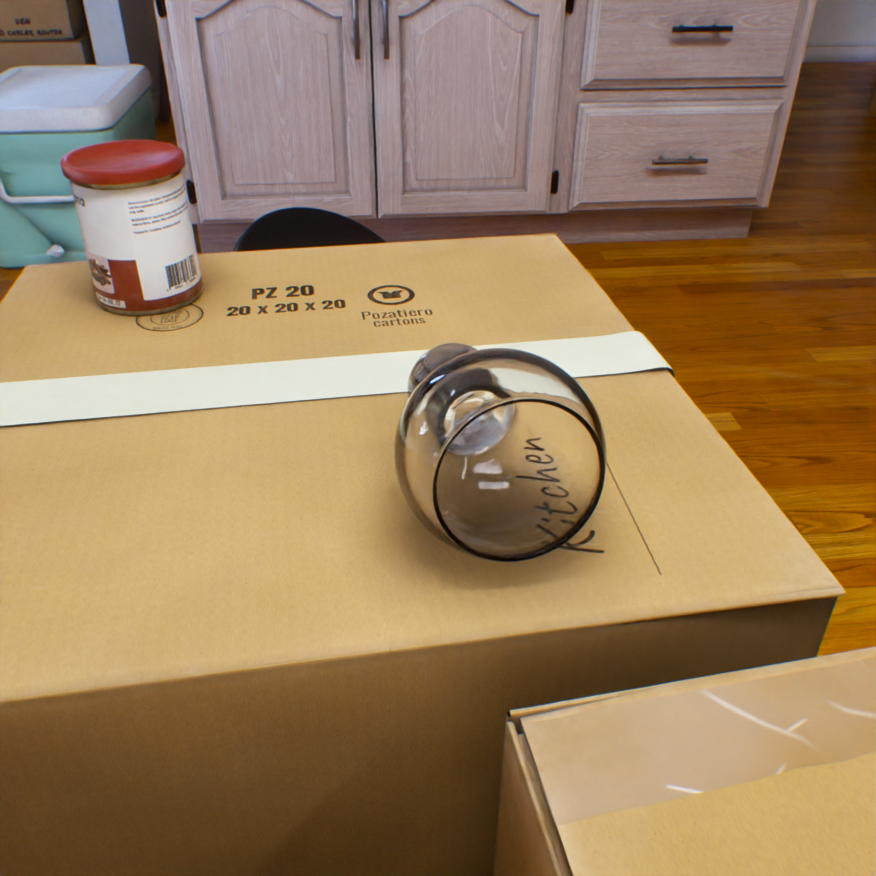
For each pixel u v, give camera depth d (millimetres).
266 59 1817
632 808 316
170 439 529
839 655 384
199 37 1785
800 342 1758
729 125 1996
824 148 3018
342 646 387
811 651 446
